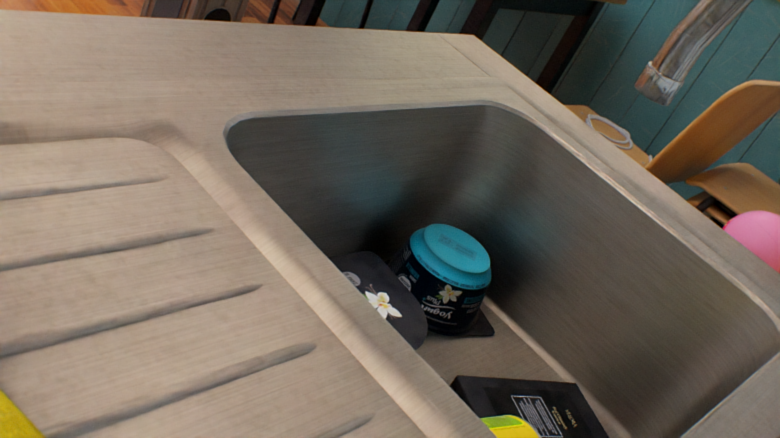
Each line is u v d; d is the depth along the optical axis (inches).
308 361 15.71
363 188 27.82
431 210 32.09
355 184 27.33
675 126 98.61
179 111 20.32
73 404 12.71
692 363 28.02
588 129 32.82
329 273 17.75
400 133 27.39
